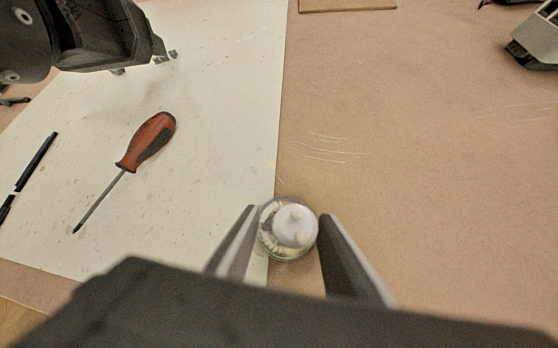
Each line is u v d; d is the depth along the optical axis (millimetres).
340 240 58
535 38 132
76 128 178
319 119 141
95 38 93
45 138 179
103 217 123
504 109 125
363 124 134
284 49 193
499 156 109
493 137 116
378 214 103
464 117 126
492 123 121
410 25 194
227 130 146
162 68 209
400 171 113
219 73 186
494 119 122
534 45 132
